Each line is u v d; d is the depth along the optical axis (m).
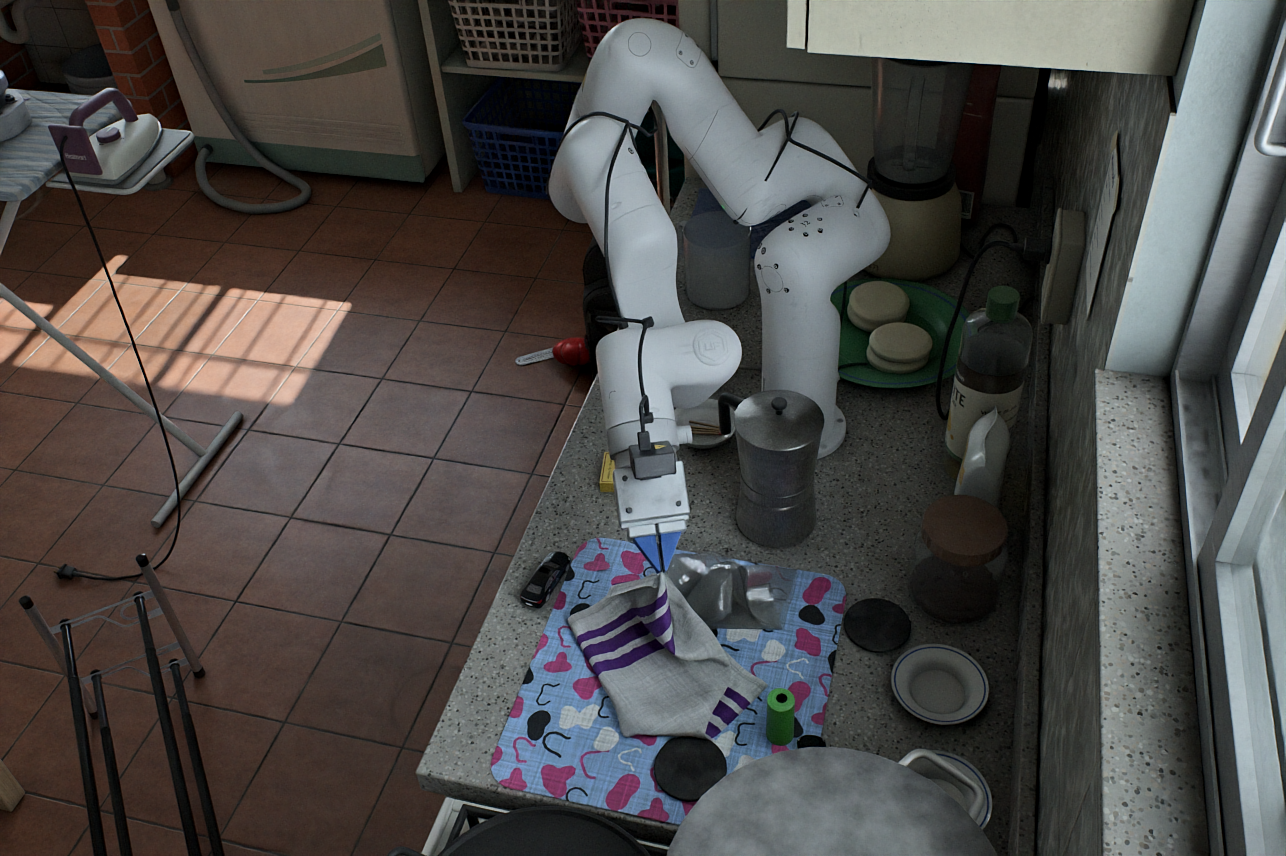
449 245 3.526
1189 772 0.749
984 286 1.766
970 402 1.379
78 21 4.283
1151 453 0.961
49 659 2.455
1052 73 2.281
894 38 0.939
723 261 1.852
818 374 1.439
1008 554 1.378
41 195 3.878
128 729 2.316
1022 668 1.201
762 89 1.917
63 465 2.897
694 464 1.519
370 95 3.575
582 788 1.182
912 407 1.576
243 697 2.357
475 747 1.226
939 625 1.309
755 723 1.227
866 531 1.417
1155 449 0.964
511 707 1.260
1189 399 0.997
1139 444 0.969
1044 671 1.169
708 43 1.895
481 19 3.335
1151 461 0.954
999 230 1.873
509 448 2.854
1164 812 0.730
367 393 3.037
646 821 1.154
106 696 2.377
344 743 2.265
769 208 1.361
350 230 3.617
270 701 2.346
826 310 1.376
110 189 2.165
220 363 3.163
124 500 2.794
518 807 1.199
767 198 1.351
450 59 3.501
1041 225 1.775
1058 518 1.226
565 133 1.348
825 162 1.388
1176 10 0.870
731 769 1.189
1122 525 0.905
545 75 3.402
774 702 1.172
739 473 1.502
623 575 1.385
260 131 3.776
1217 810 0.712
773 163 1.350
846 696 1.247
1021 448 1.507
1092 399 1.093
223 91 3.710
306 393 3.050
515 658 1.308
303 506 2.746
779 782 0.930
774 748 1.204
